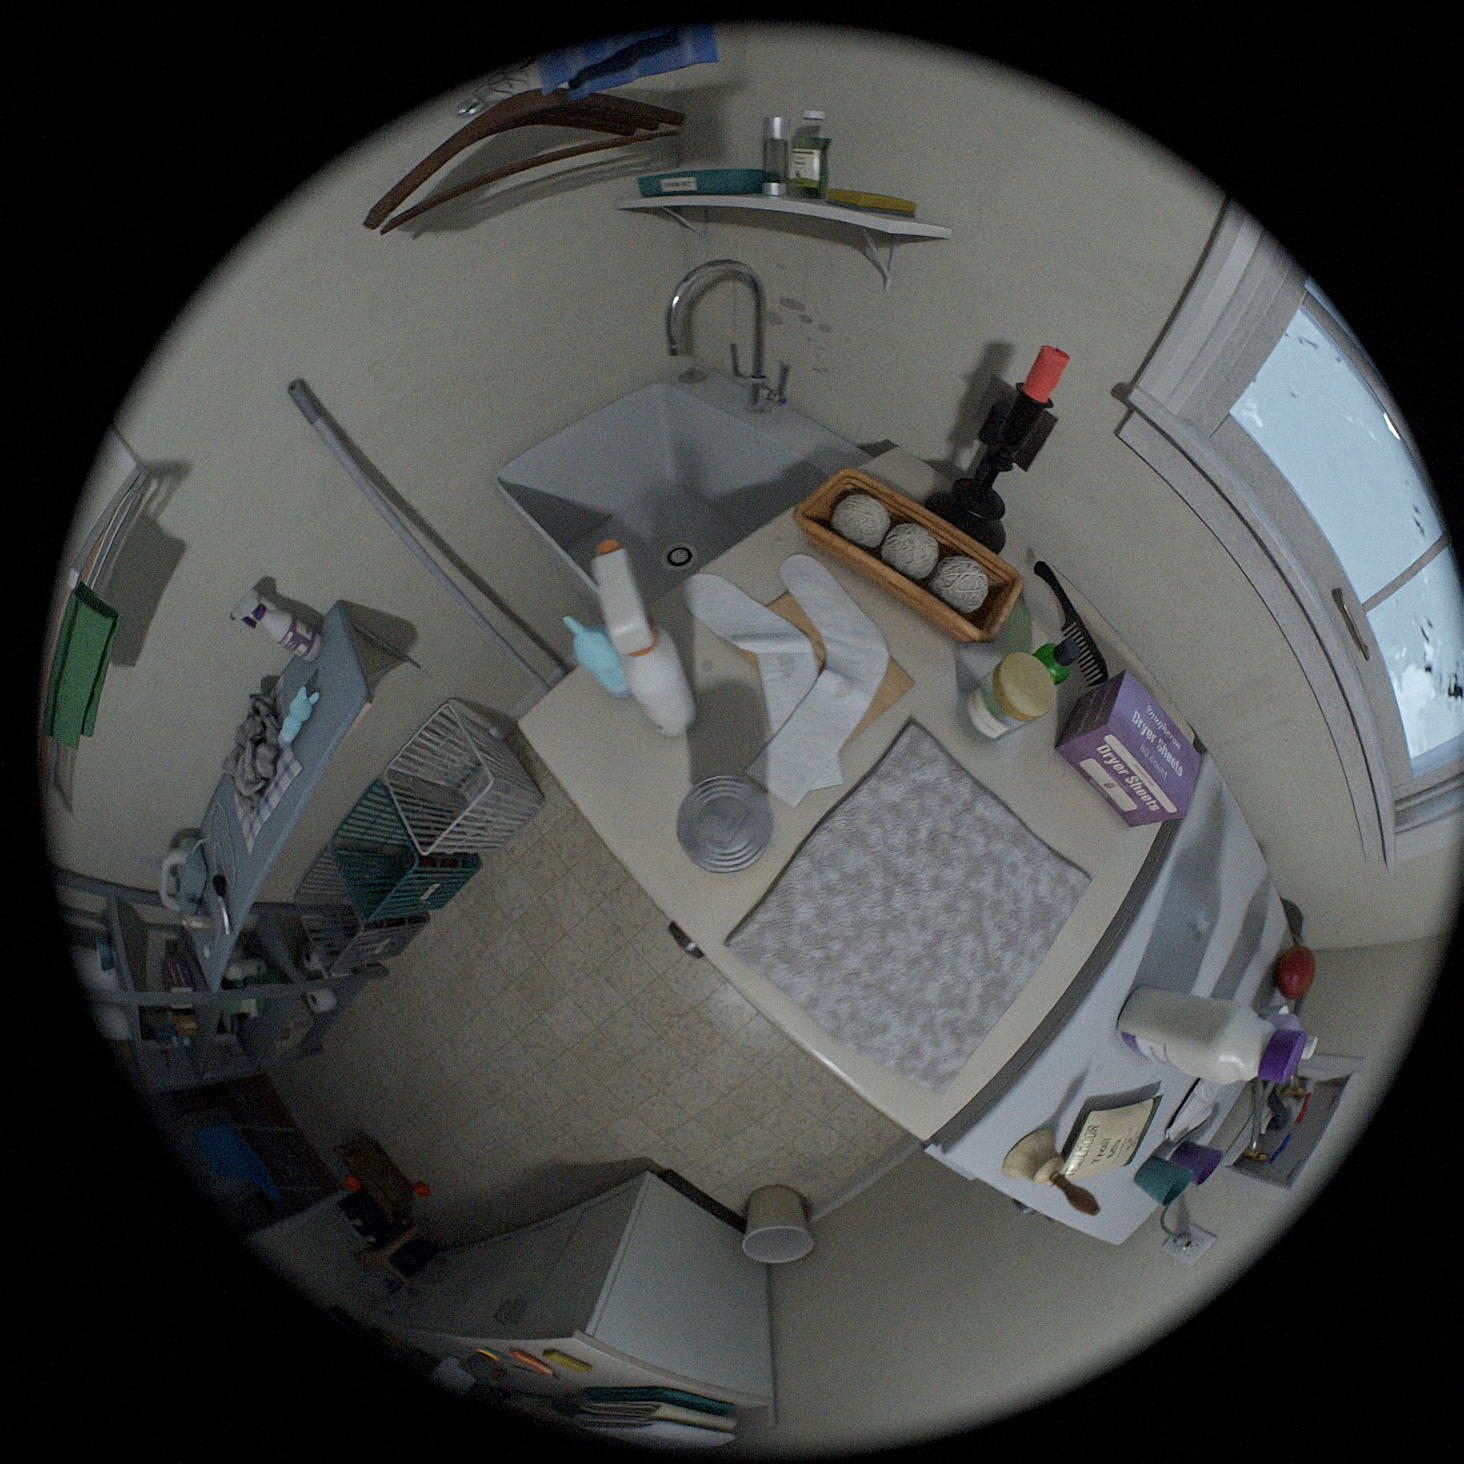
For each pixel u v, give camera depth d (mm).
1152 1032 294
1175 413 255
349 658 577
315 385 278
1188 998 278
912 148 150
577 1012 1219
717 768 452
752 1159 1074
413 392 449
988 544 514
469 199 179
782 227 388
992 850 426
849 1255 674
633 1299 402
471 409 572
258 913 736
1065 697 481
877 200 224
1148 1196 239
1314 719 278
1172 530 378
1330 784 269
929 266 335
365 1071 1042
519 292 424
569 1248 619
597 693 473
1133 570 478
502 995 1218
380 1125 958
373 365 342
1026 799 446
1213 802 438
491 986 1224
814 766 449
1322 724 265
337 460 401
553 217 311
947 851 427
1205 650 435
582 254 423
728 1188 1031
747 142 221
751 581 514
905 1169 944
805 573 513
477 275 337
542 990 1234
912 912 410
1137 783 380
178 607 254
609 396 780
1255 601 311
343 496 484
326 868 991
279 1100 826
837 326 532
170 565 198
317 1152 768
